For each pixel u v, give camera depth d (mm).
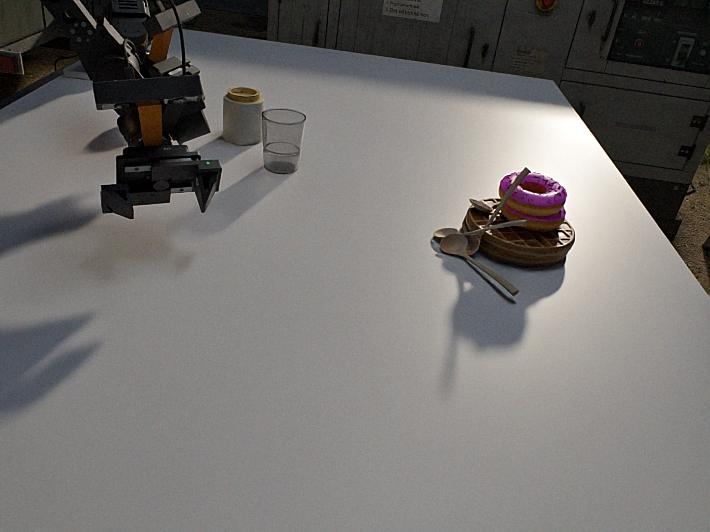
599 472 634
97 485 553
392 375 722
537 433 670
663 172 2865
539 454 645
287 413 652
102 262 845
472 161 1317
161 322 753
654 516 595
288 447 615
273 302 814
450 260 958
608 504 601
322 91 1607
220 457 595
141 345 714
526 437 663
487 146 1406
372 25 2635
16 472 554
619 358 799
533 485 610
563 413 701
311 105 1502
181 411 637
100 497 543
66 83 1433
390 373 724
